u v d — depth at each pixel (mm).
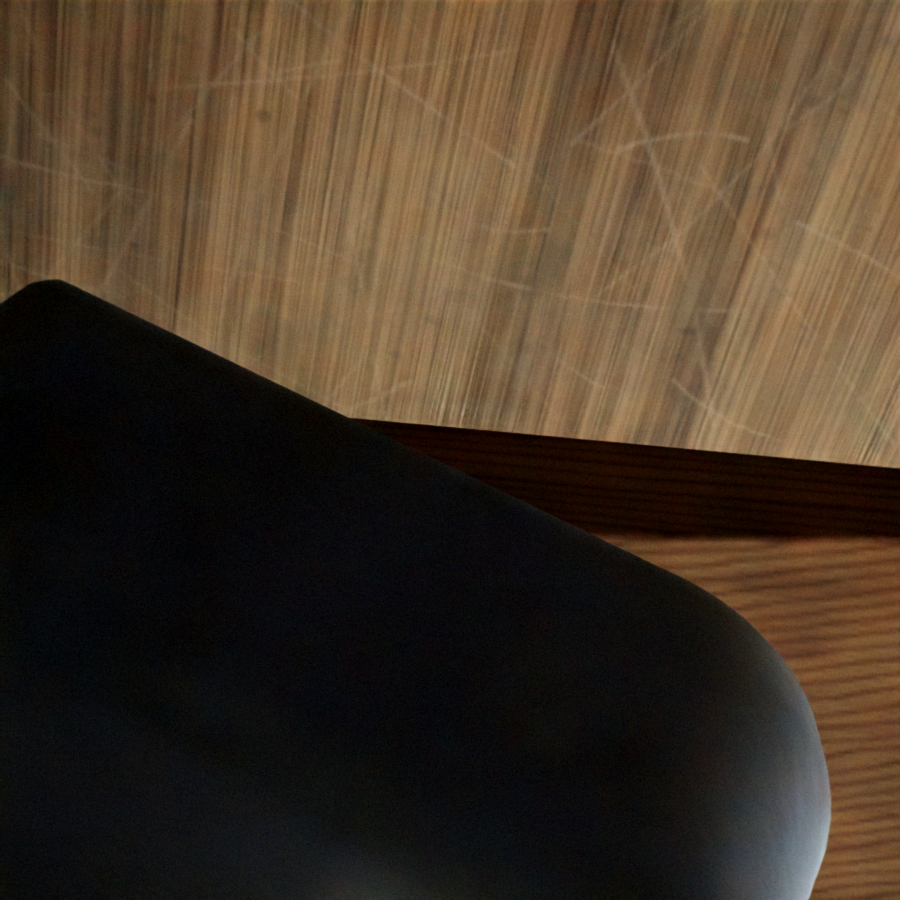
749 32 216
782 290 238
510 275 246
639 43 220
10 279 264
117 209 252
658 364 250
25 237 258
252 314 259
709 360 248
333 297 254
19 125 246
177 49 233
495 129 231
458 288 249
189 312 261
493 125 231
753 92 221
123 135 244
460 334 254
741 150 226
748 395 250
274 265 253
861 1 211
